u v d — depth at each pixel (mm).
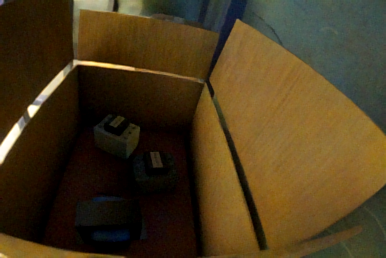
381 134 77
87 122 387
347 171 94
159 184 277
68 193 253
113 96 355
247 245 156
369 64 141
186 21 811
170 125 415
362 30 145
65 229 213
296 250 55
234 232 182
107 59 314
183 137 413
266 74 192
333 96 113
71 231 214
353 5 152
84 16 266
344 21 168
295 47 260
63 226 215
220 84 301
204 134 321
